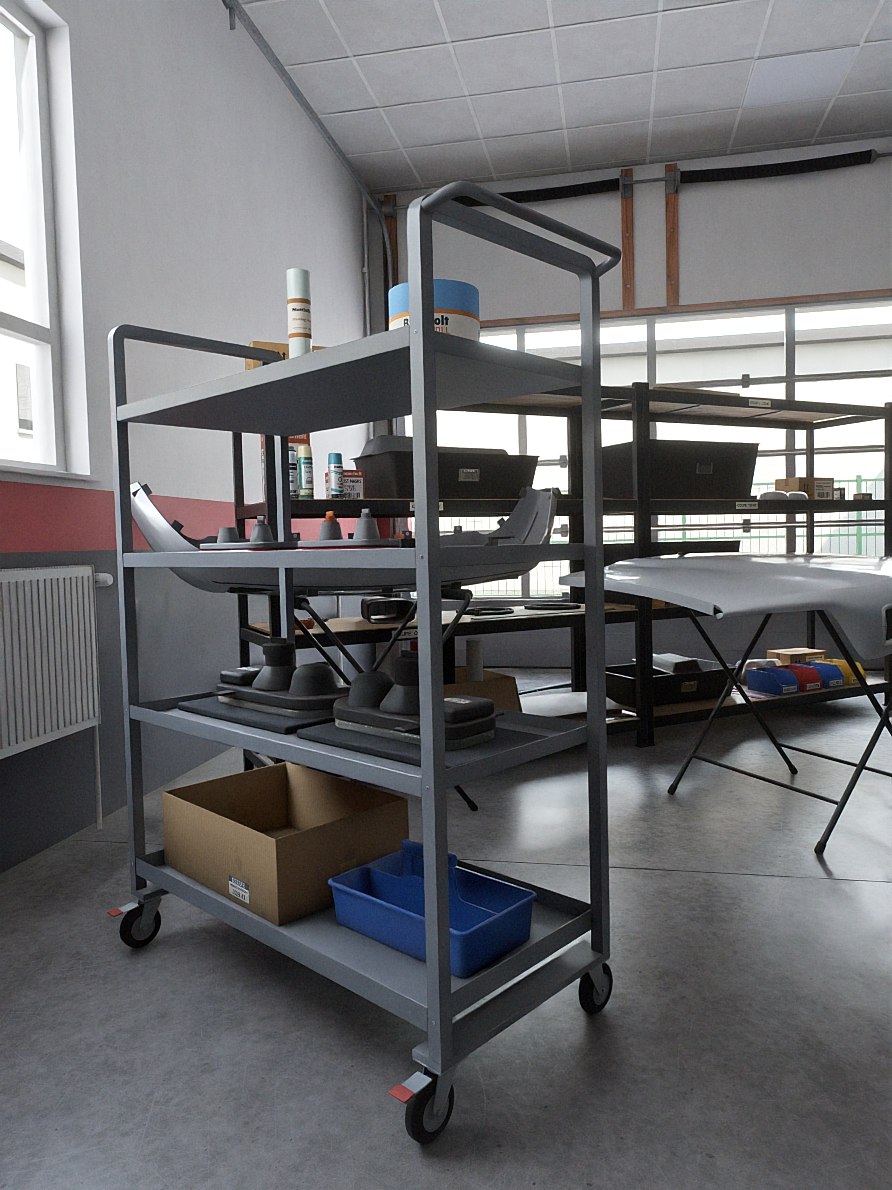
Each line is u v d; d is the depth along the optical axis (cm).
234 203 453.7
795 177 635.7
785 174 627.6
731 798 335.8
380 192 696.0
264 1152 146.3
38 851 293.8
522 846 288.5
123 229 350.5
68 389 325.3
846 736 433.5
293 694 206.3
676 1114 153.4
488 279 684.3
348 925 186.1
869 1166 140.0
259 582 288.3
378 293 702.8
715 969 204.0
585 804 332.4
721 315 660.9
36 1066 172.5
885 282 627.2
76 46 322.1
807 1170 139.4
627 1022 182.6
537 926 185.5
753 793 341.6
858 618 252.1
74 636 293.8
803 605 252.9
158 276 376.7
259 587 289.8
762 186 640.5
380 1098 159.7
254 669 226.8
